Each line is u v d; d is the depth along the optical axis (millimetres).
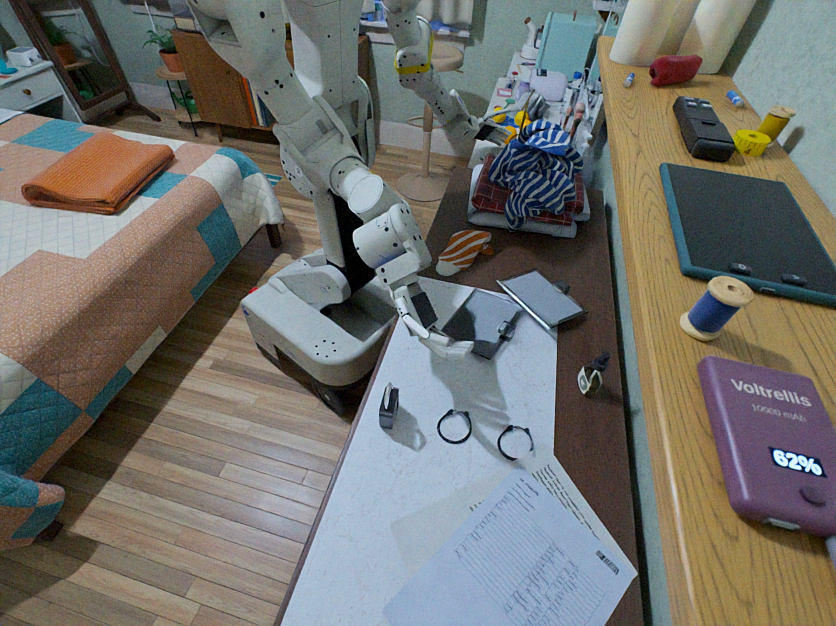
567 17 2064
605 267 1016
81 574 1266
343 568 566
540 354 825
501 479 654
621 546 599
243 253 2300
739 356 288
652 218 399
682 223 378
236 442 1565
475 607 540
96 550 1311
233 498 1429
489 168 1176
